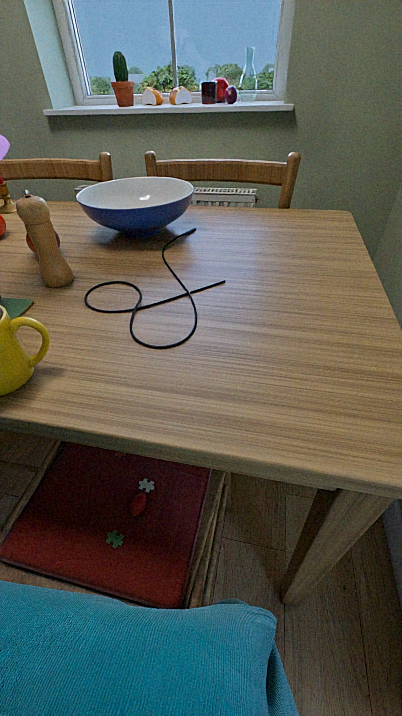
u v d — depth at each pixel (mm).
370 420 357
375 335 471
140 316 528
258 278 614
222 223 850
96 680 108
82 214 944
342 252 690
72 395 399
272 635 156
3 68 1217
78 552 516
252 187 1311
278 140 1186
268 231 796
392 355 437
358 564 888
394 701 694
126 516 557
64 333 499
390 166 1167
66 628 125
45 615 133
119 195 869
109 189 852
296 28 984
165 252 719
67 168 1061
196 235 791
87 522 553
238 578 872
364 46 979
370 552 910
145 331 496
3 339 367
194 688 106
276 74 1207
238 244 741
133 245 755
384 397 381
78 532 540
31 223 532
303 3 947
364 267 635
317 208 1313
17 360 393
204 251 717
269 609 820
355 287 577
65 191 1492
